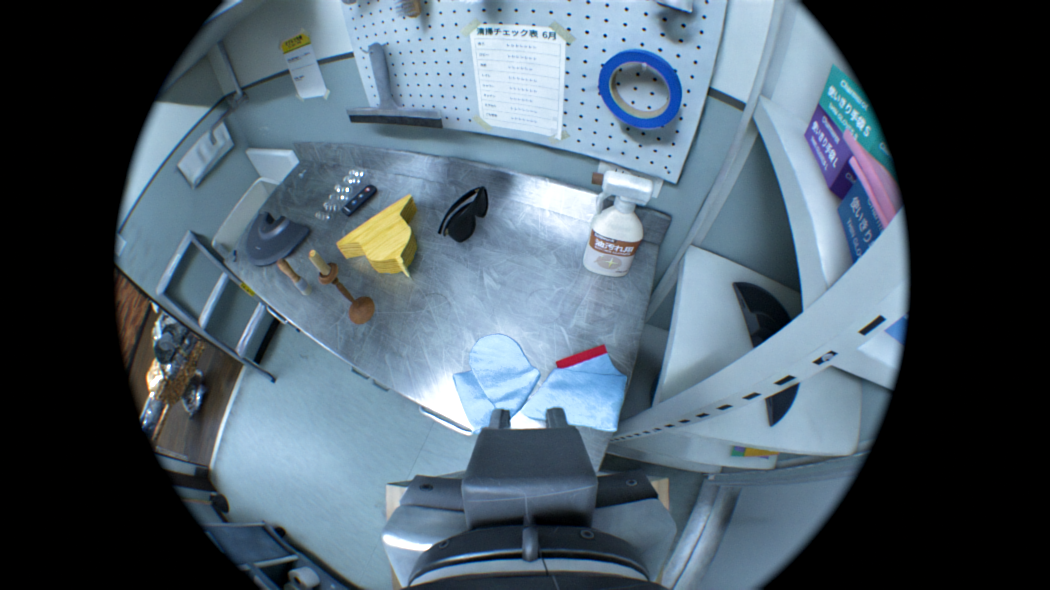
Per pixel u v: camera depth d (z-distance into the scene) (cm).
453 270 61.1
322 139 78.4
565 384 48.7
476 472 6.6
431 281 60.1
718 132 37.9
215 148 75.3
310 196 76.5
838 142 15.0
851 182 14.8
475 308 56.8
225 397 123.7
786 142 21.0
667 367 46.4
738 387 21.4
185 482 65.4
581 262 60.6
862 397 33.5
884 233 6.6
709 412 27.7
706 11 21.6
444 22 37.0
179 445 96.6
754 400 21.2
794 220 18.5
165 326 90.4
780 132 22.0
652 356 85.0
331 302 58.7
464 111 52.6
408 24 38.4
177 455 91.5
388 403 128.8
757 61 24.5
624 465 110.4
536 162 60.7
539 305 56.6
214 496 83.9
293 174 83.9
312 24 41.7
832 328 10.9
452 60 43.5
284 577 60.9
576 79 39.7
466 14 35.0
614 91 36.3
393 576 28.9
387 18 37.6
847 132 11.0
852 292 9.4
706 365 45.6
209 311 89.5
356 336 54.8
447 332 54.7
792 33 16.9
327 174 80.8
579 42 34.2
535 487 6.0
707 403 26.4
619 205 44.8
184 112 53.6
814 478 41.0
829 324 11.3
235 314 115.8
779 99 26.7
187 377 109.9
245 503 89.7
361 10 36.2
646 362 84.2
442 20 36.7
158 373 85.5
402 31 39.8
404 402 129.1
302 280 56.6
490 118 51.7
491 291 58.4
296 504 97.2
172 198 63.7
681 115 36.9
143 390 111.3
